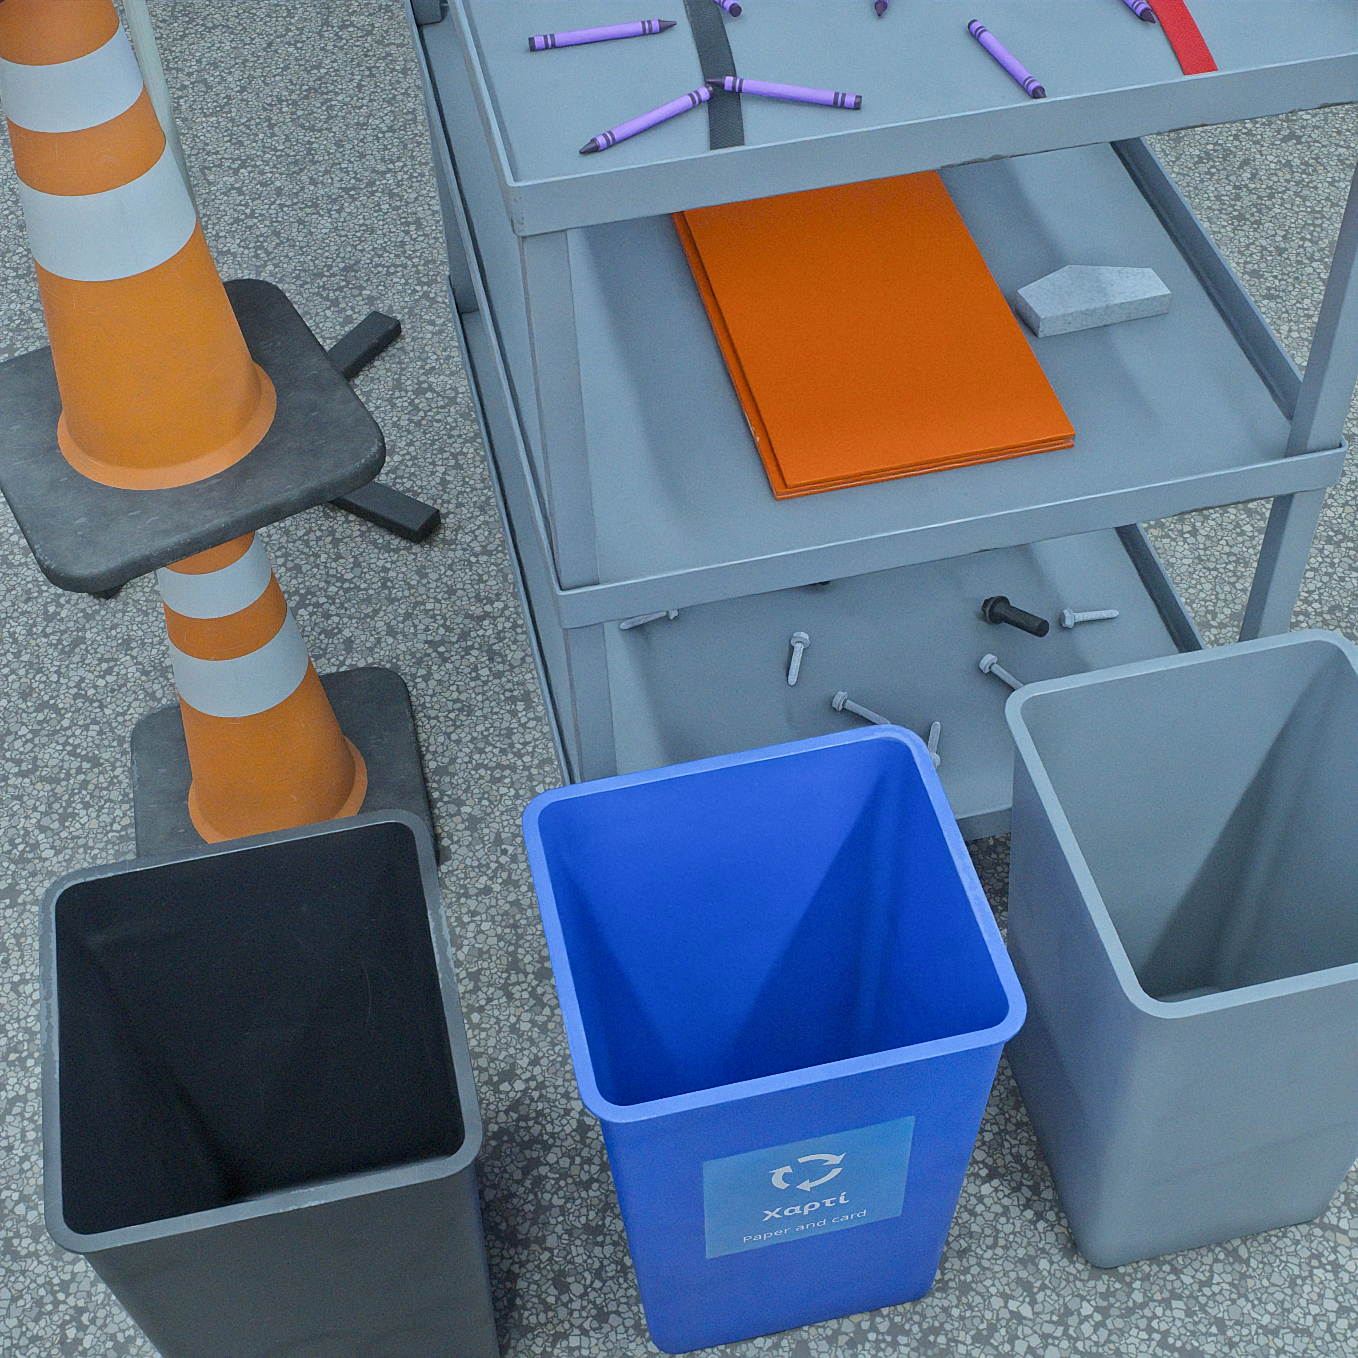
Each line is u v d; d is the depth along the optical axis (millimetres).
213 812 1832
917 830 1401
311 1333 1337
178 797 1893
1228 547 2082
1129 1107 1356
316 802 1828
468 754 1942
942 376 1492
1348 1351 1522
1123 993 1253
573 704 1450
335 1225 1222
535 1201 1632
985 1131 1657
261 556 1661
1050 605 1813
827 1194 1367
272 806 1805
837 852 1473
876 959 1567
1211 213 2453
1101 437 1463
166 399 1455
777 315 1546
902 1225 1438
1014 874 1514
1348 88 1171
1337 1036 1329
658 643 1802
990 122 1135
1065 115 1142
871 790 1431
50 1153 1206
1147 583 1826
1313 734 1491
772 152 1119
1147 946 1666
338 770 1842
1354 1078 1389
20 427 1546
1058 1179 1596
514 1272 1593
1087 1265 1577
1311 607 2022
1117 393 1494
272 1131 1586
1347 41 1215
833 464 1434
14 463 1519
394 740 1928
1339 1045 1341
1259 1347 1527
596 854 1416
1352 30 1222
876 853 1481
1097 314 1534
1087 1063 1418
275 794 1797
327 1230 1225
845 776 1414
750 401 1490
